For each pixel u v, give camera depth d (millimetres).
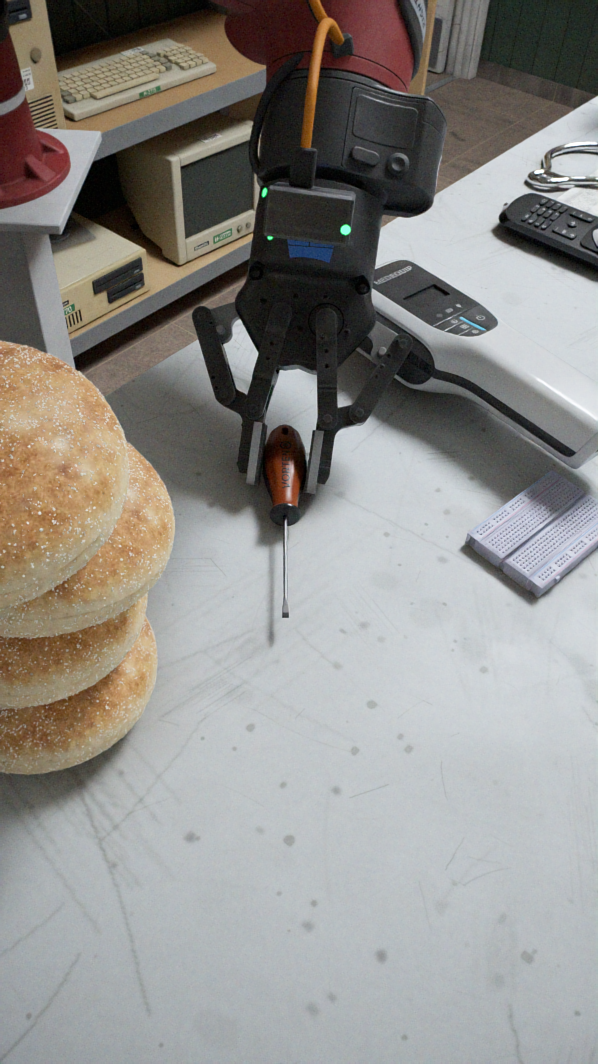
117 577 322
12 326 1105
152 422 565
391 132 472
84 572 315
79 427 290
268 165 480
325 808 390
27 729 371
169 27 2118
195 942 350
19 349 312
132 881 365
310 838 381
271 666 441
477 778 403
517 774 405
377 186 484
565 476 545
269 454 516
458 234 747
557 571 479
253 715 421
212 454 546
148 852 374
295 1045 326
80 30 1992
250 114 2423
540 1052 328
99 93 1758
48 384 298
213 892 363
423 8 482
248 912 358
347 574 484
